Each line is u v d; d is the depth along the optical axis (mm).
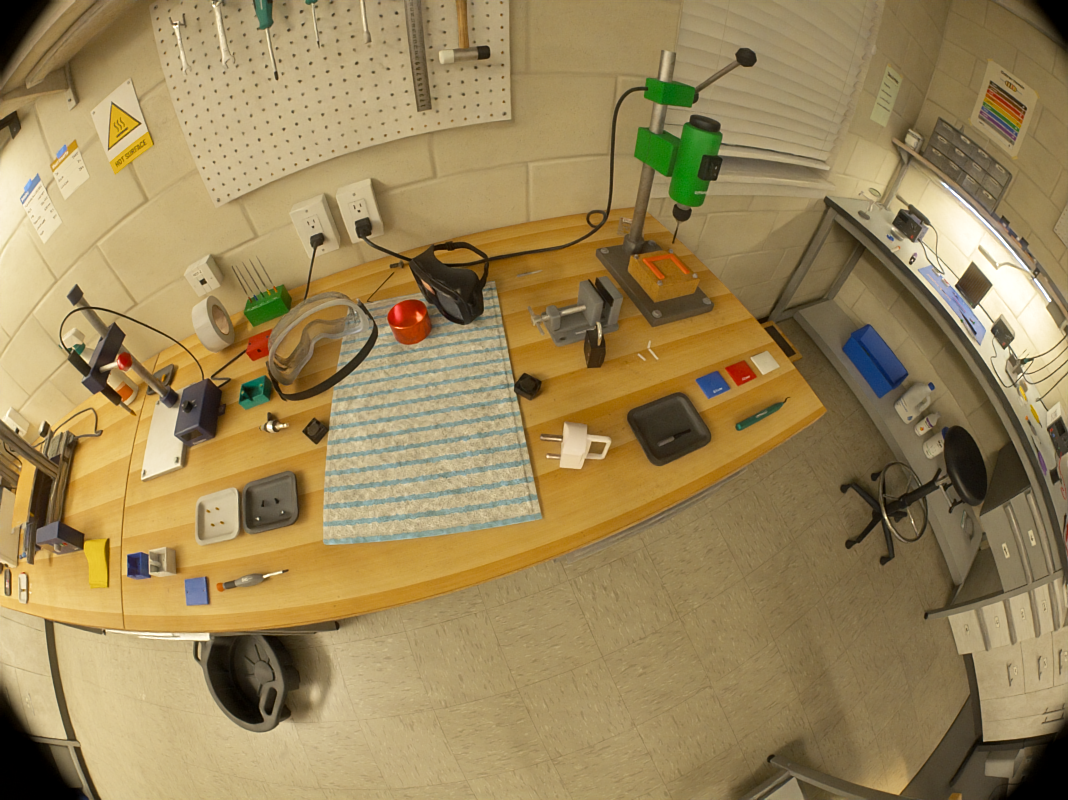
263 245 573
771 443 490
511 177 705
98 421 447
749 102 708
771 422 511
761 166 950
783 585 1058
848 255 1575
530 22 433
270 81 328
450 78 467
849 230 1062
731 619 1007
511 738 782
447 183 662
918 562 989
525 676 921
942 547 895
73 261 270
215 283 539
